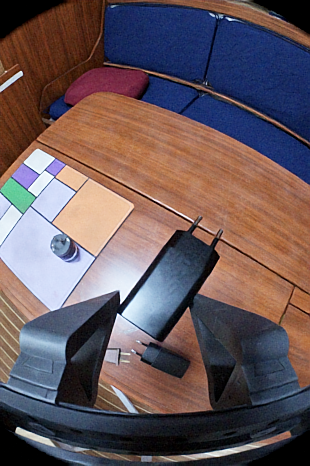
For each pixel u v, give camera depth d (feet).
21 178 1.434
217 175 1.446
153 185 1.408
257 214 1.344
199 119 2.875
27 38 1.806
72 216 1.318
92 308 0.322
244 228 1.308
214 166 1.474
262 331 0.227
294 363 0.988
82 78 2.820
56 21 1.935
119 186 1.404
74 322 0.258
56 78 2.879
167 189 1.398
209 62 2.624
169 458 2.268
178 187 1.405
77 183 1.406
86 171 1.451
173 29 2.343
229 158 1.507
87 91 2.755
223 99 3.225
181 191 1.394
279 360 0.201
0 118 1.562
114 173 1.442
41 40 2.045
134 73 2.848
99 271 1.207
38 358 0.200
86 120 1.655
